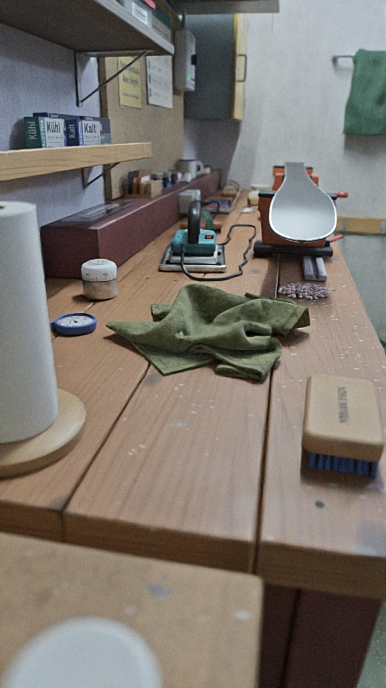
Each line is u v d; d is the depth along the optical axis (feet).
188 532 1.145
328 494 1.269
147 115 4.836
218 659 0.730
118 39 2.820
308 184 3.933
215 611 0.808
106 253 3.101
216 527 1.157
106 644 0.485
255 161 8.140
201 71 6.350
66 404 1.577
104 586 0.851
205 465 1.377
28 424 1.381
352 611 1.224
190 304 2.275
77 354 2.056
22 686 0.442
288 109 7.714
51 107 3.006
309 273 3.149
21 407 1.348
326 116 7.651
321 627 1.270
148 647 0.747
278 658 1.467
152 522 1.170
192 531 1.145
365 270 8.537
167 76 5.413
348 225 8.211
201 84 6.416
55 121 2.348
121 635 0.493
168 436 1.507
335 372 1.927
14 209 1.216
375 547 1.101
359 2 6.924
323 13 7.071
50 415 1.447
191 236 3.245
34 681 0.448
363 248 8.388
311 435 1.323
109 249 3.149
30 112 2.765
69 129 2.632
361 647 1.275
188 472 1.347
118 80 3.921
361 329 2.357
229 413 1.635
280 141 7.936
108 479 1.315
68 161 2.307
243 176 8.278
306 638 1.299
